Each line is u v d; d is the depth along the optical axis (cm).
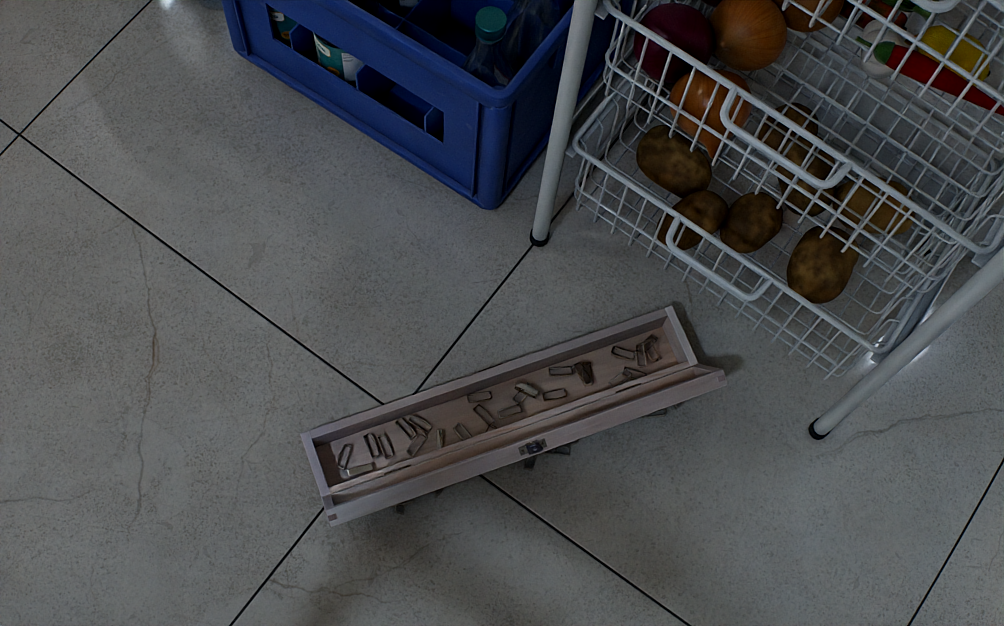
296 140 146.3
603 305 140.0
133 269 140.1
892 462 134.5
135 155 145.1
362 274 140.6
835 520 132.1
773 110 94.1
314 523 130.6
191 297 139.1
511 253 141.9
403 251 141.7
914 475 134.0
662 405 125.3
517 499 132.1
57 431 133.3
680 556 130.4
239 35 144.2
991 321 140.7
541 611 128.1
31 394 134.6
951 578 130.1
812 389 137.2
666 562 130.1
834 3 107.4
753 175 134.4
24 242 140.9
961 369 138.5
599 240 142.8
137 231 141.7
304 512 131.0
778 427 135.6
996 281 90.0
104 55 149.9
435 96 127.2
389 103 146.9
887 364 111.6
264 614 127.2
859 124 138.5
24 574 127.7
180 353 136.8
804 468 134.0
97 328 137.5
